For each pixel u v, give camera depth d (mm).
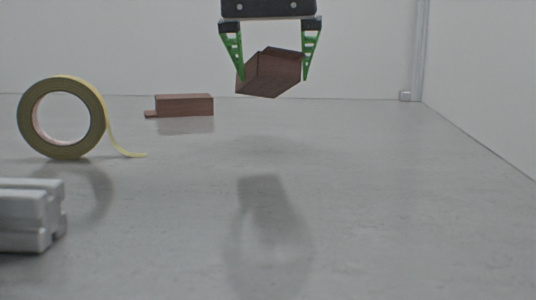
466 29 730
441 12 865
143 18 1019
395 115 852
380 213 421
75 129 730
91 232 380
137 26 1023
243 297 292
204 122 785
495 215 418
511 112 566
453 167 553
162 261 335
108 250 351
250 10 579
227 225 394
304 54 591
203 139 675
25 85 1069
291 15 576
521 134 539
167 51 1031
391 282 310
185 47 1026
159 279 312
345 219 407
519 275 320
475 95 685
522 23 543
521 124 540
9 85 1072
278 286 305
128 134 701
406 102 987
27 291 297
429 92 934
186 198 453
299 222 401
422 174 527
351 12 987
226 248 355
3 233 342
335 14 990
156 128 740
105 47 1038
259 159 580
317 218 409
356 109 907
